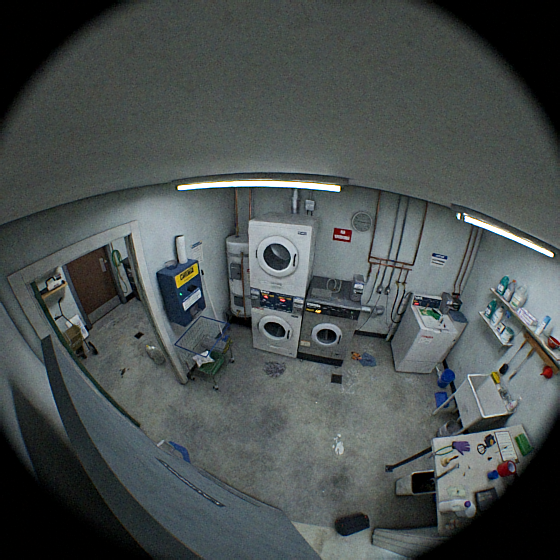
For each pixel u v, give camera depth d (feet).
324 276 9.778
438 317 6.839
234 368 8.455
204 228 7.564
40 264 1.907
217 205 8.100
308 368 8.591
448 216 6.430
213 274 8.845
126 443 0.950
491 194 0.593
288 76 0.200
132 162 0.780
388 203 7.312
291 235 6.572
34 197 0.601
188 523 0.378
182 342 7.122
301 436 5.540
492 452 1.533
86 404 0.835
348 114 0.334
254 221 6.750
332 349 8.264
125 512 0.245
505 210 0.820
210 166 1.776
